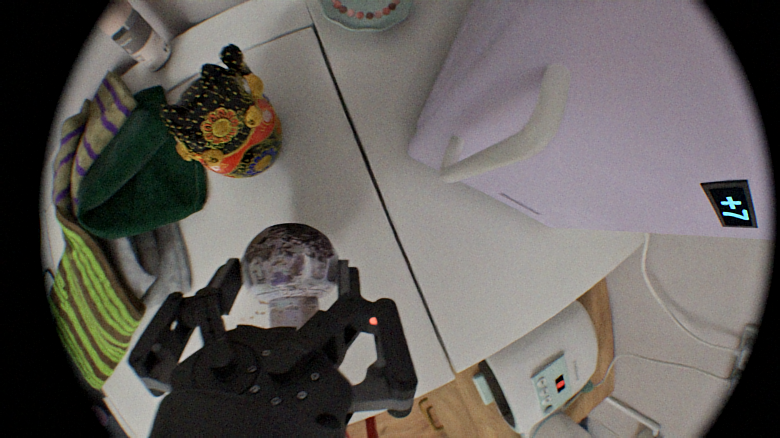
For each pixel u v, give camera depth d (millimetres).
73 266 137
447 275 267
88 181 133
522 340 352
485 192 252
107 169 145
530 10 62
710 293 242
